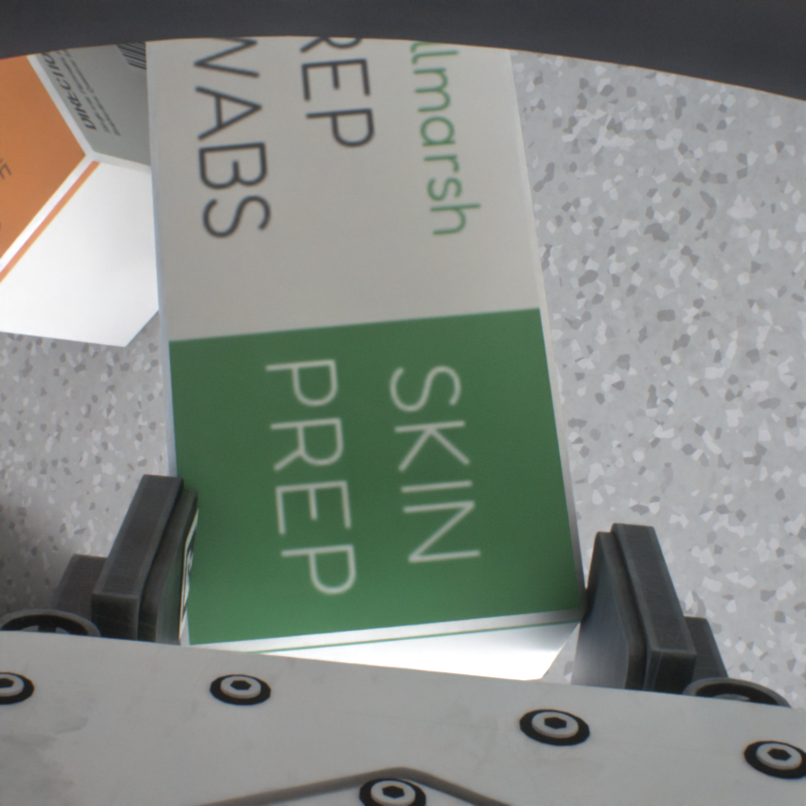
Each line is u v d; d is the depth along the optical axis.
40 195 0.330
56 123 0.329
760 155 0.305
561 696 0.141
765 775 0.132
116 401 0.390
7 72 0.339
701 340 0.310
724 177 0.309
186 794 0.119
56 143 0.329
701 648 0.199
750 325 0.304
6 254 0.335
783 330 0.301
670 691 0.180
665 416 0.313
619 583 0.198
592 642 0.208
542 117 0.331
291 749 0.127
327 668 0.141
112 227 0.346
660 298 0.315
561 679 0.321
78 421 0.397
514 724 0.135
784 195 0.302
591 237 0.324
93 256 0.351
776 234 0.302
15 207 0.334
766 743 0.136
